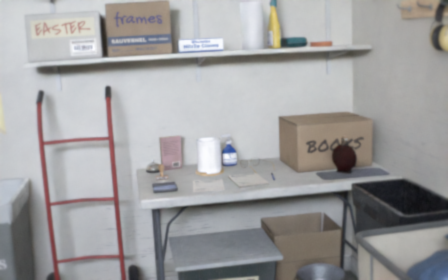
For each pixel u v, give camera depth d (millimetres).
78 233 2944
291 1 2911
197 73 2883
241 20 2644
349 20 2983
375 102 2782
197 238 2835
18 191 2553
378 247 1739
